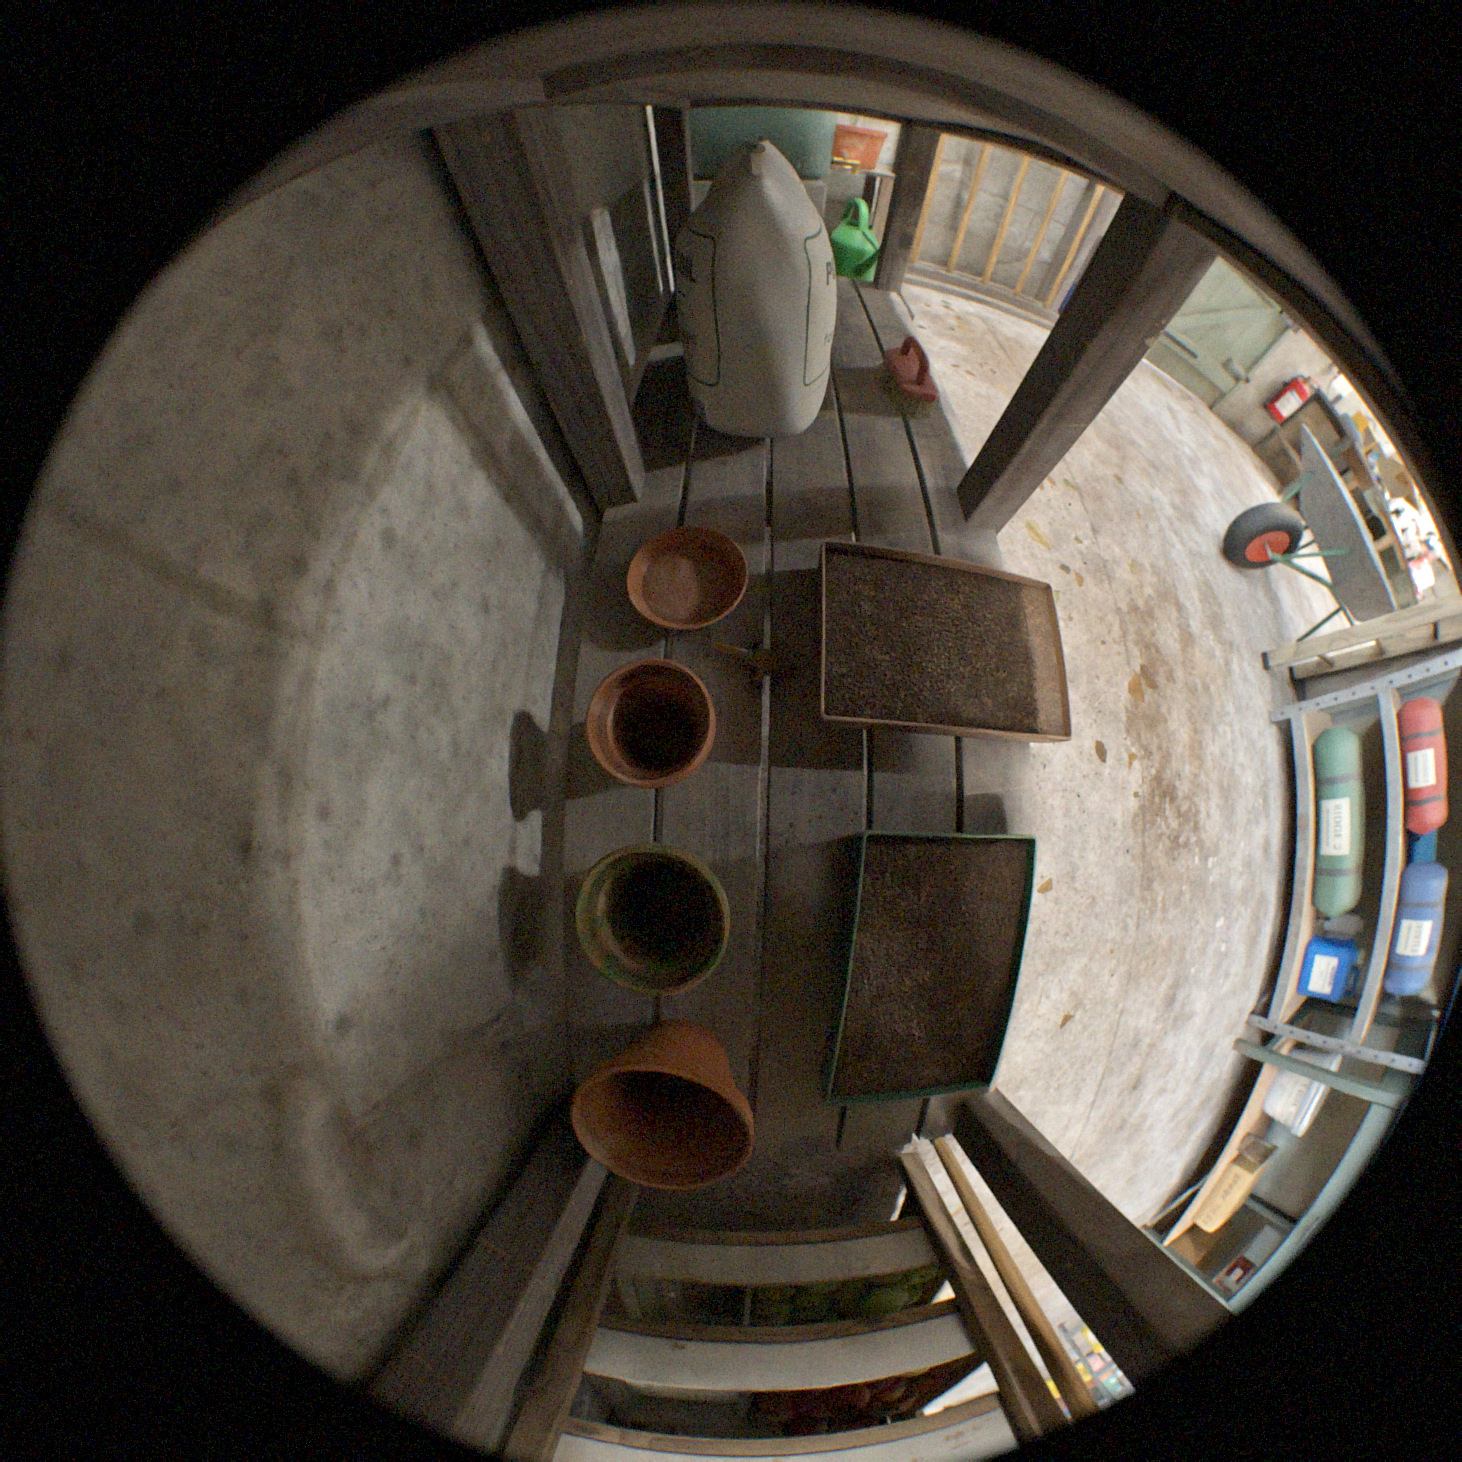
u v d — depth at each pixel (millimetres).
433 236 87
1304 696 606
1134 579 692
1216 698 649
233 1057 57
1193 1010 532
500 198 83
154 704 52
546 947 431
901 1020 357
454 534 251
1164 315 95
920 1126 372
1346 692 316
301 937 126
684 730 433
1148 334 124
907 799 429
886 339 551
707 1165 261
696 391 410
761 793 630
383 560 185
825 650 411
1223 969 542
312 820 146
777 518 479
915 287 887
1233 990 526
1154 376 904
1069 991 568
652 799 432
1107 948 577
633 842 425
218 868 83
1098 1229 102
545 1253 147
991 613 417
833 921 412
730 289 250
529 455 330
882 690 406
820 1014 396
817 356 350
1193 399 913
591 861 422
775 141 249
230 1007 68
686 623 451
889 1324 163
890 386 501
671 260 544
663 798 432
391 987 187
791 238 191
